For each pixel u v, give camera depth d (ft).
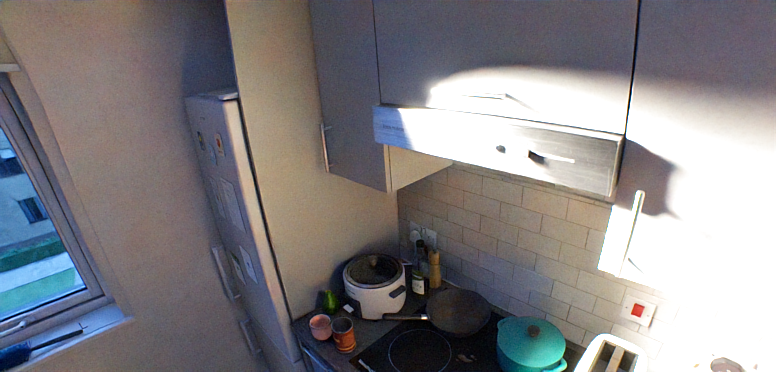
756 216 1.303
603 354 2.728
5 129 3.489
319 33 3.351
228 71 4.751
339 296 4.603
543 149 1.933
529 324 3.311
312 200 3.972
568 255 3.229
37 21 3.107
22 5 3.020
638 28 1.437
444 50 2.358
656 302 2.640
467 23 2.151
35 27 3.107
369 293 3.896
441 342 3.684
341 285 4.620
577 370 2.470
